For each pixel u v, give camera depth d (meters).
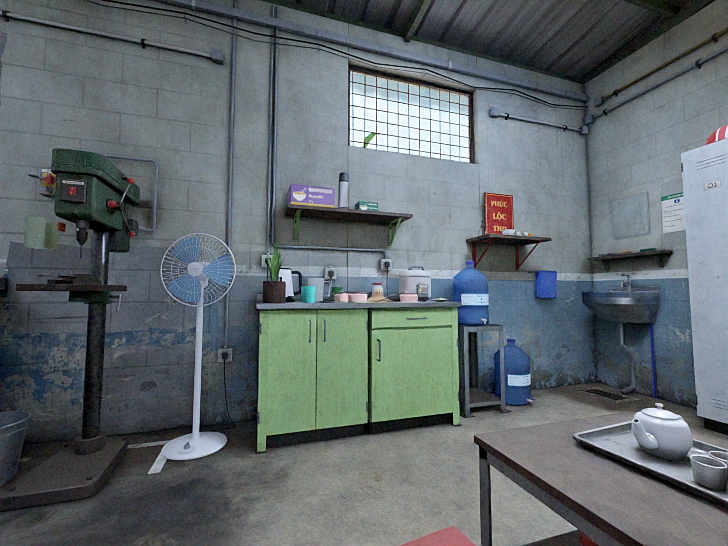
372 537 1.159
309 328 1.898
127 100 2.116
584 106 3.284
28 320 1.896
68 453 1.650
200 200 2.212
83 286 1.433
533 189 3.095
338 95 2.558
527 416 2.304
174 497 1.385
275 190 2.367
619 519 0.580
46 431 1.891
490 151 2.970
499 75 3.003
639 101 2.882
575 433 0.884
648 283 2.786
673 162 2.635
